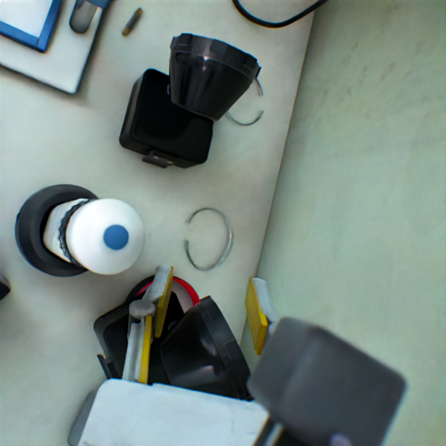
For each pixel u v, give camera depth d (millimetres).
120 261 176
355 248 300
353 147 333
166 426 137
